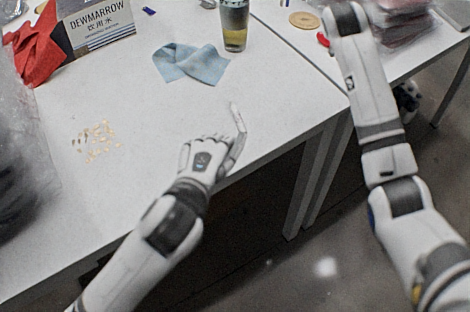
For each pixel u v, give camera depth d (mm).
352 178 1734
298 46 929
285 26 982
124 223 654
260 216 1634
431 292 257
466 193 1659
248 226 1608
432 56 935
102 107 819
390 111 468
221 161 552
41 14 958
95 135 768
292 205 1298
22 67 890
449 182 1703
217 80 848
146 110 808
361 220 1607
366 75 479
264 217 1631
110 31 920
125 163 729
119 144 754
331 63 892
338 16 495
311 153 986
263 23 1000
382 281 1434
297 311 1384
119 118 797
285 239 1561
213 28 978
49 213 662
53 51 838
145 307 1395
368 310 1364
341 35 511
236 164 724
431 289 259
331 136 930
